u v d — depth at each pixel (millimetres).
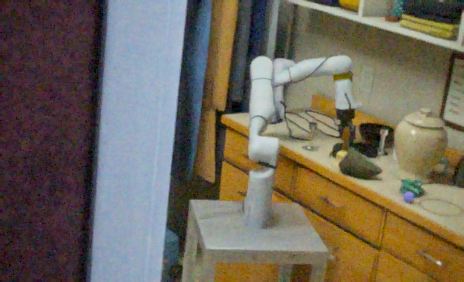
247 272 3644
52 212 807
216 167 3953
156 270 893
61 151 792
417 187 2943
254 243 2853
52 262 825
